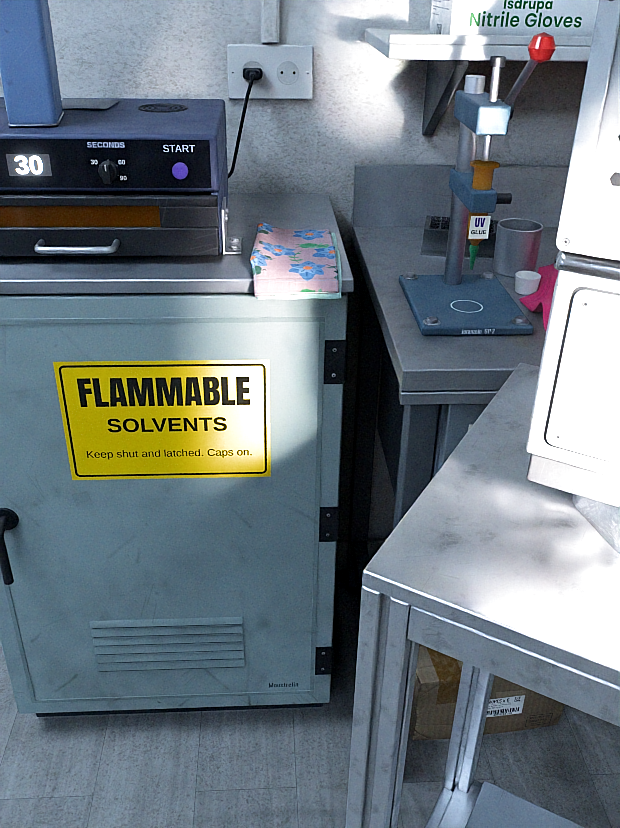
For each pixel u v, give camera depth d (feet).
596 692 1.766
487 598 1.882
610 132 1.559
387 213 4.733
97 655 4.490
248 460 3.877
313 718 5.021
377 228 4.736
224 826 4.387
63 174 3.365
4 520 3.925
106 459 3.827
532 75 4.495
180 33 4.282
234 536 4.113
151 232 3.461
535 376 2.897
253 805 4.498
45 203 3.371
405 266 4.156
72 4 4.183
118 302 3.425
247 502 4.007
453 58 3.589
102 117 3.627
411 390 3.152
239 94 4.425
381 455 5.753
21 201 3.361
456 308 3.545
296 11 4.261
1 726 4.928
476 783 4.142
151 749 4.804
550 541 2.071
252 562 4.209
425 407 3.328
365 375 5.057
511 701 4.791
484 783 3.739
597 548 2.050
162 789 4.575
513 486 2.286
